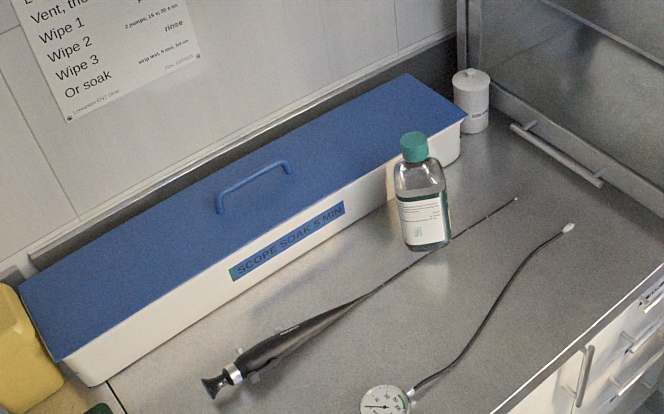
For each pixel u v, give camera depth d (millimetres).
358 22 1112
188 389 880
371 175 1048
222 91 995
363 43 1147
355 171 1029
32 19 725
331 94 1147
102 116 870
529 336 964
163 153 977
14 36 721
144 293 862
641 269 1053
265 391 886
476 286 1018
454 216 1109
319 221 1021
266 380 897
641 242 1089
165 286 872
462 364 929
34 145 815
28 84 767
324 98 1139
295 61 1064
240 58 986
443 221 1012
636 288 1031
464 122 1227
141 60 866
